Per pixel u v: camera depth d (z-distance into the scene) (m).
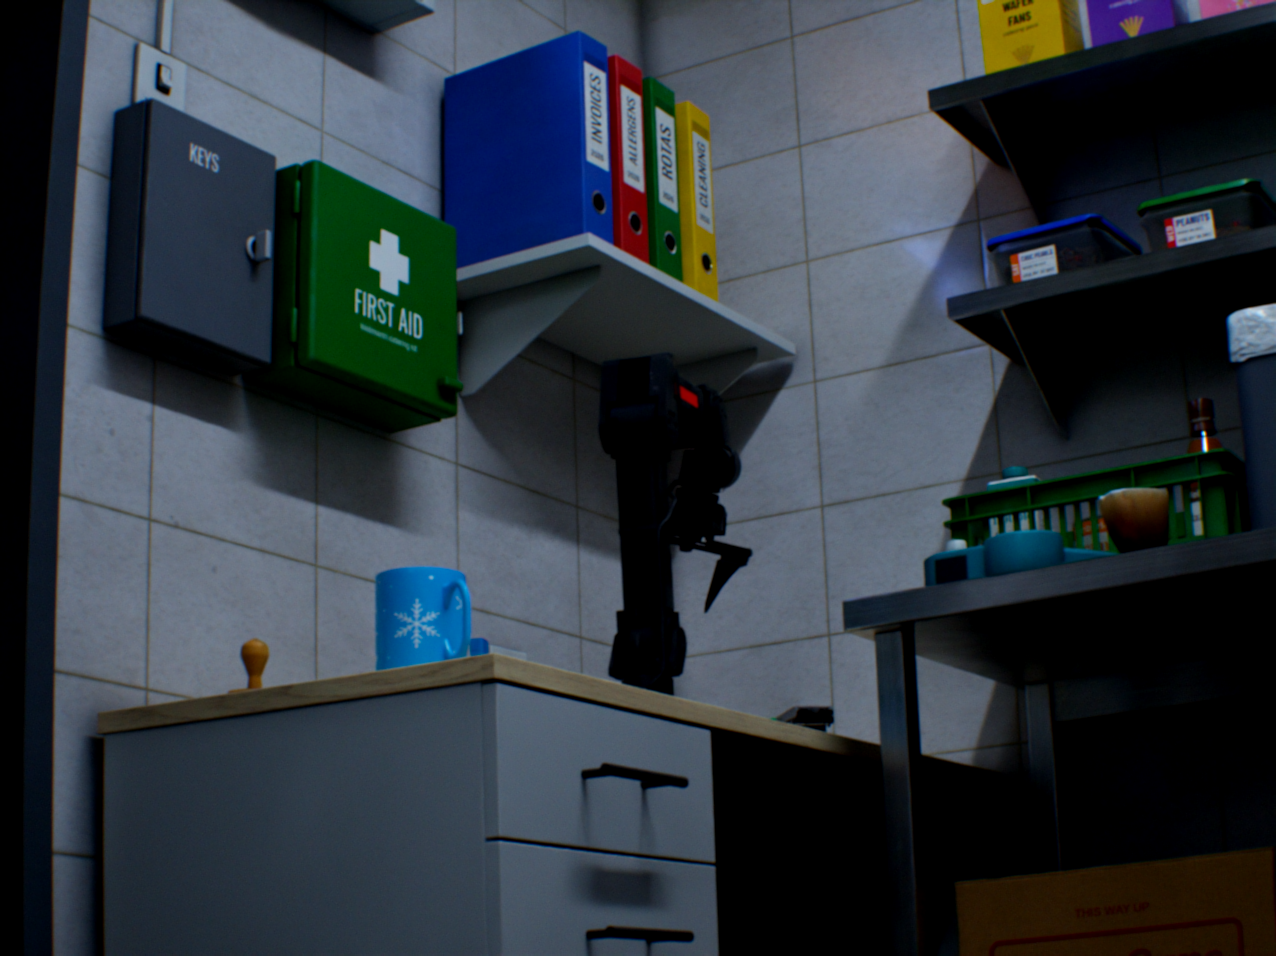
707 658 3.358
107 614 2.385
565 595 3.188
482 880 1.997
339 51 2.932
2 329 2.400
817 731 2.569
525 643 3.079
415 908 2.033
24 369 2.362
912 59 3.373
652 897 2.202
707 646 3.362
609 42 3.581
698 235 3.178
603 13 3.581
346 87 2.933
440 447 2.985
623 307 3.127
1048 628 2.592
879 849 3.088
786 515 3.333
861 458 3.281
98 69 2.510
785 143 3.474
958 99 3.023
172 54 2.631
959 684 3.114
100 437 2.422
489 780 2.018
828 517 3.291
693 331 3.237
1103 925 2.410
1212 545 2.330
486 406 3.096
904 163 3.343
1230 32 2.809
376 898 2.061
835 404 3.325
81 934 2.260
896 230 3.327
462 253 3.030
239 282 2.577
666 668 2.510
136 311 2.425
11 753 2.248
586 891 2.103
